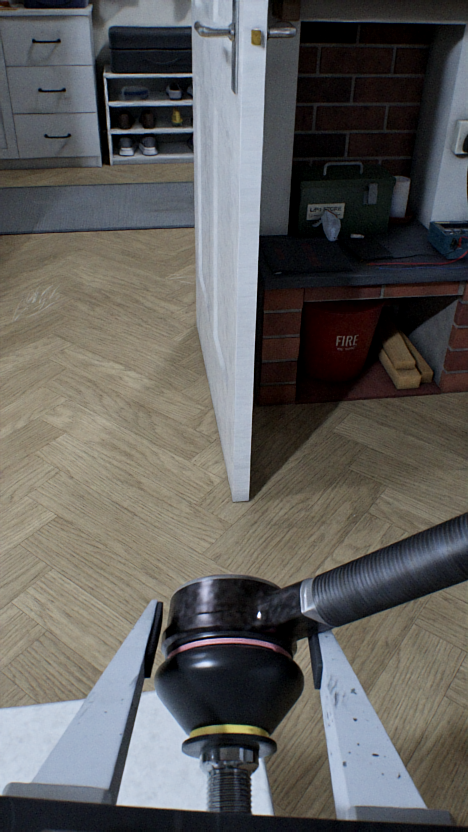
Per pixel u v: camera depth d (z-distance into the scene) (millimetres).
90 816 133
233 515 1628
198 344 2291
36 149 3824
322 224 1939
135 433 1883
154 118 4088
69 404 1990
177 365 2178
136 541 1553
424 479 1749
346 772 170
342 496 1690
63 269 2768
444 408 2012
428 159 2017
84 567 1486
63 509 1632
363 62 1944
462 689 1260
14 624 1359
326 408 2000
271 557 1522
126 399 2017
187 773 404
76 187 3625
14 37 3487
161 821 133
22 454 1798
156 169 3942
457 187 1985
